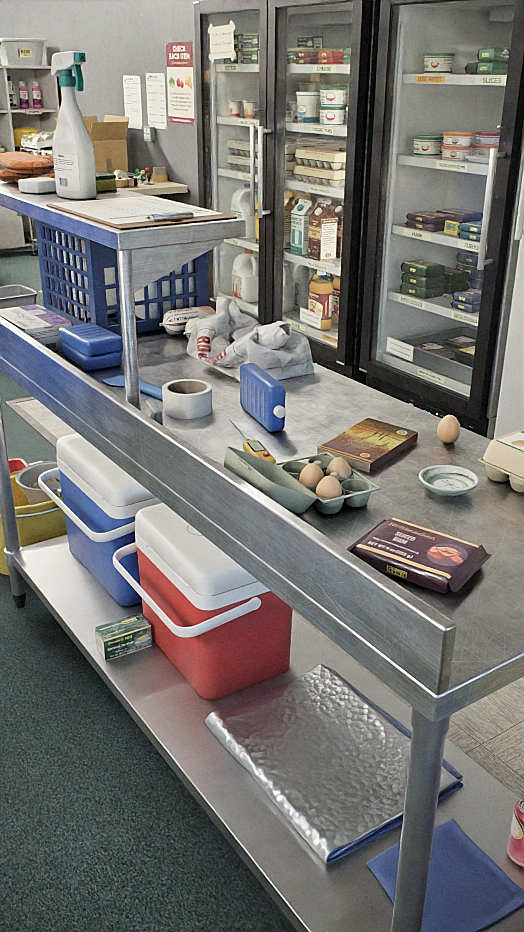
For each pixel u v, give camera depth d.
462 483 1.401
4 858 1.801
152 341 2.145
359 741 1.815
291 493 1.251
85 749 2.091
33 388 1.869
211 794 1.705
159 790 1.974
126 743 2.110
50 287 2.294
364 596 1.006
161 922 1.669
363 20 3.100
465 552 1.163
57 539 2.620
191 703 1.948
